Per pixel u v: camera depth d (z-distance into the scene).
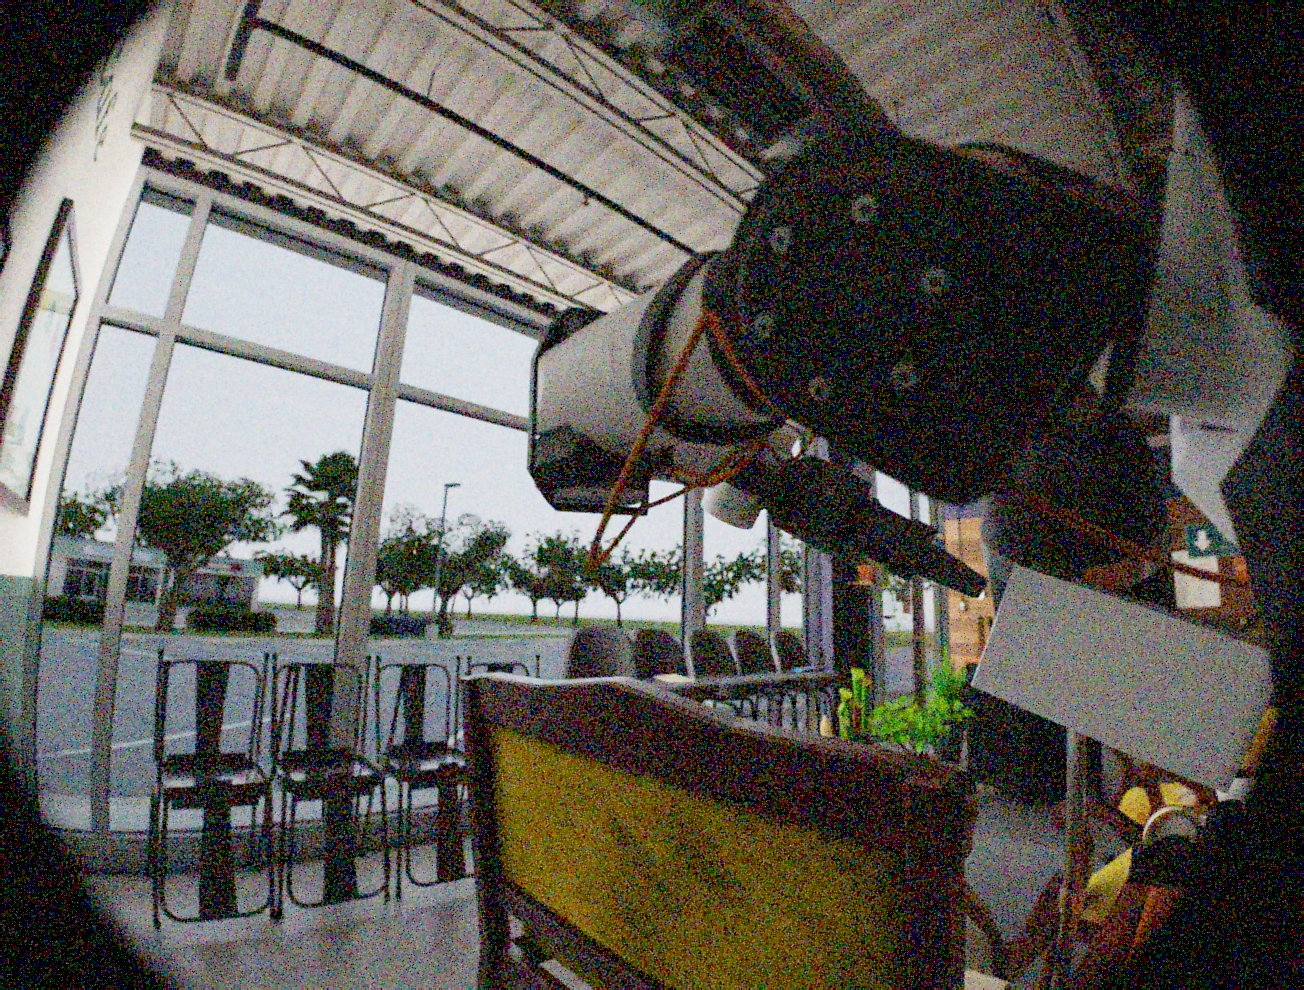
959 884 0.580
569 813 1.093
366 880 2.246
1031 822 3.113
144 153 2.253
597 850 1.034
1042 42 1.658
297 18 1.707
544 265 3.201
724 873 0.824
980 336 0.157
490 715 1.312
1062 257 0.139
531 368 0.407
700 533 4.290
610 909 1.009
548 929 1.143
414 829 2.705
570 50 1.799
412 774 2.281
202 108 2.008
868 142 0.158
